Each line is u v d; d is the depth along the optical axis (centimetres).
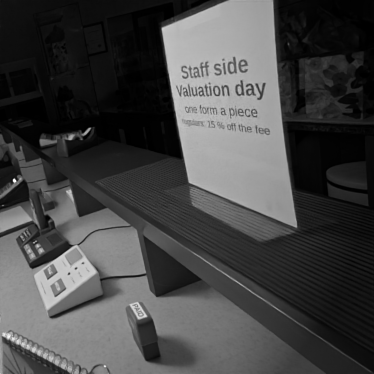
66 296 69.7
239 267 39.1
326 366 30.5
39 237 98.0
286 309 33.1
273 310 33.8
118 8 460.7
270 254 40.2
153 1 472.4
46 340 64.4
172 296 67.8
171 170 73.7
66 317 68.7
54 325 67.5
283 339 34.0
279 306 33.5
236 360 53.2
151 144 345.4
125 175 77.2
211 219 49.7
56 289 72.1
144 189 66.7
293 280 35.7
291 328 32.5
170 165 76.5
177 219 51.8
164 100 236.2
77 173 89.3
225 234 45.4
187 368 53.3
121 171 82.3
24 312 73.3
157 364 54.8
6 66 373.0
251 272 37.7
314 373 50.0
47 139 134.7
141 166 80.6
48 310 69.1
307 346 31.6
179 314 63.2
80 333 64.0
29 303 75.7
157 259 66.9
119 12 462.0
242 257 40.4
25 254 92.7
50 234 97.5
